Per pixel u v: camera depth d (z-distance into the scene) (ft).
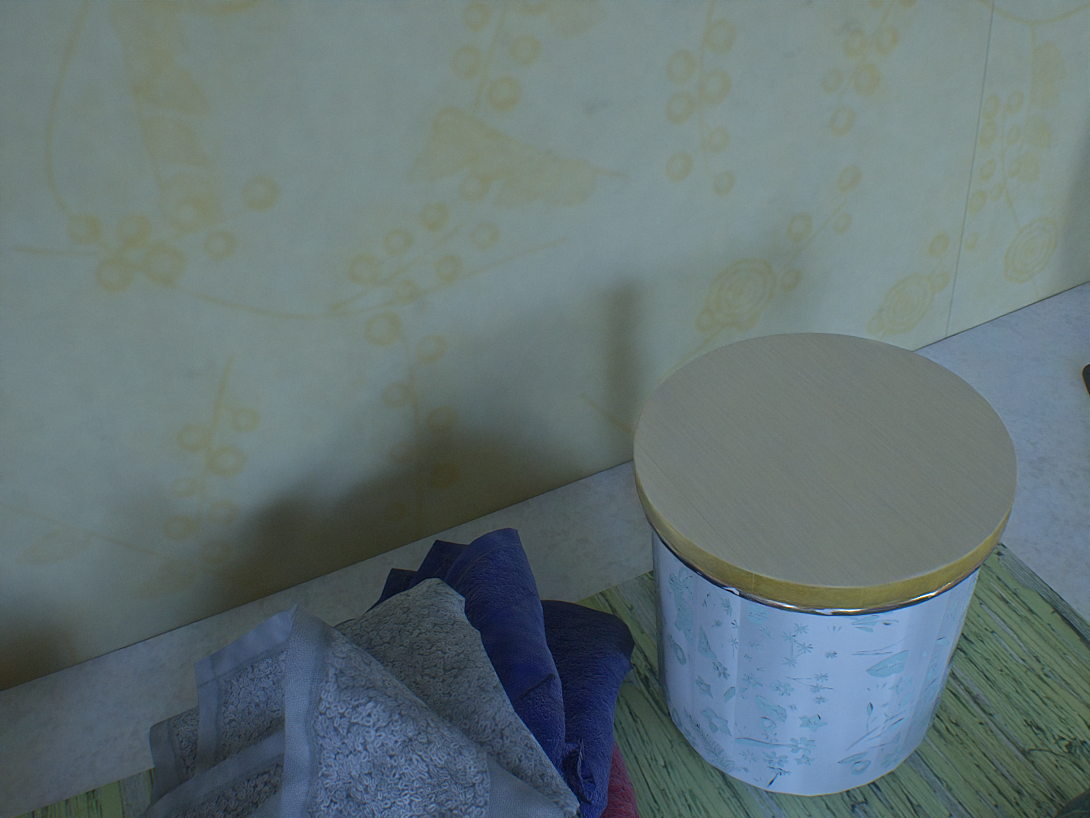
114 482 1.186
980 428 0.980
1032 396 1.648
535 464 1.499
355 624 1.043
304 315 1.192
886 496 0.911
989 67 1.493
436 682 0.946
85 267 1.032
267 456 1.273
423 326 1.280
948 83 1.472
